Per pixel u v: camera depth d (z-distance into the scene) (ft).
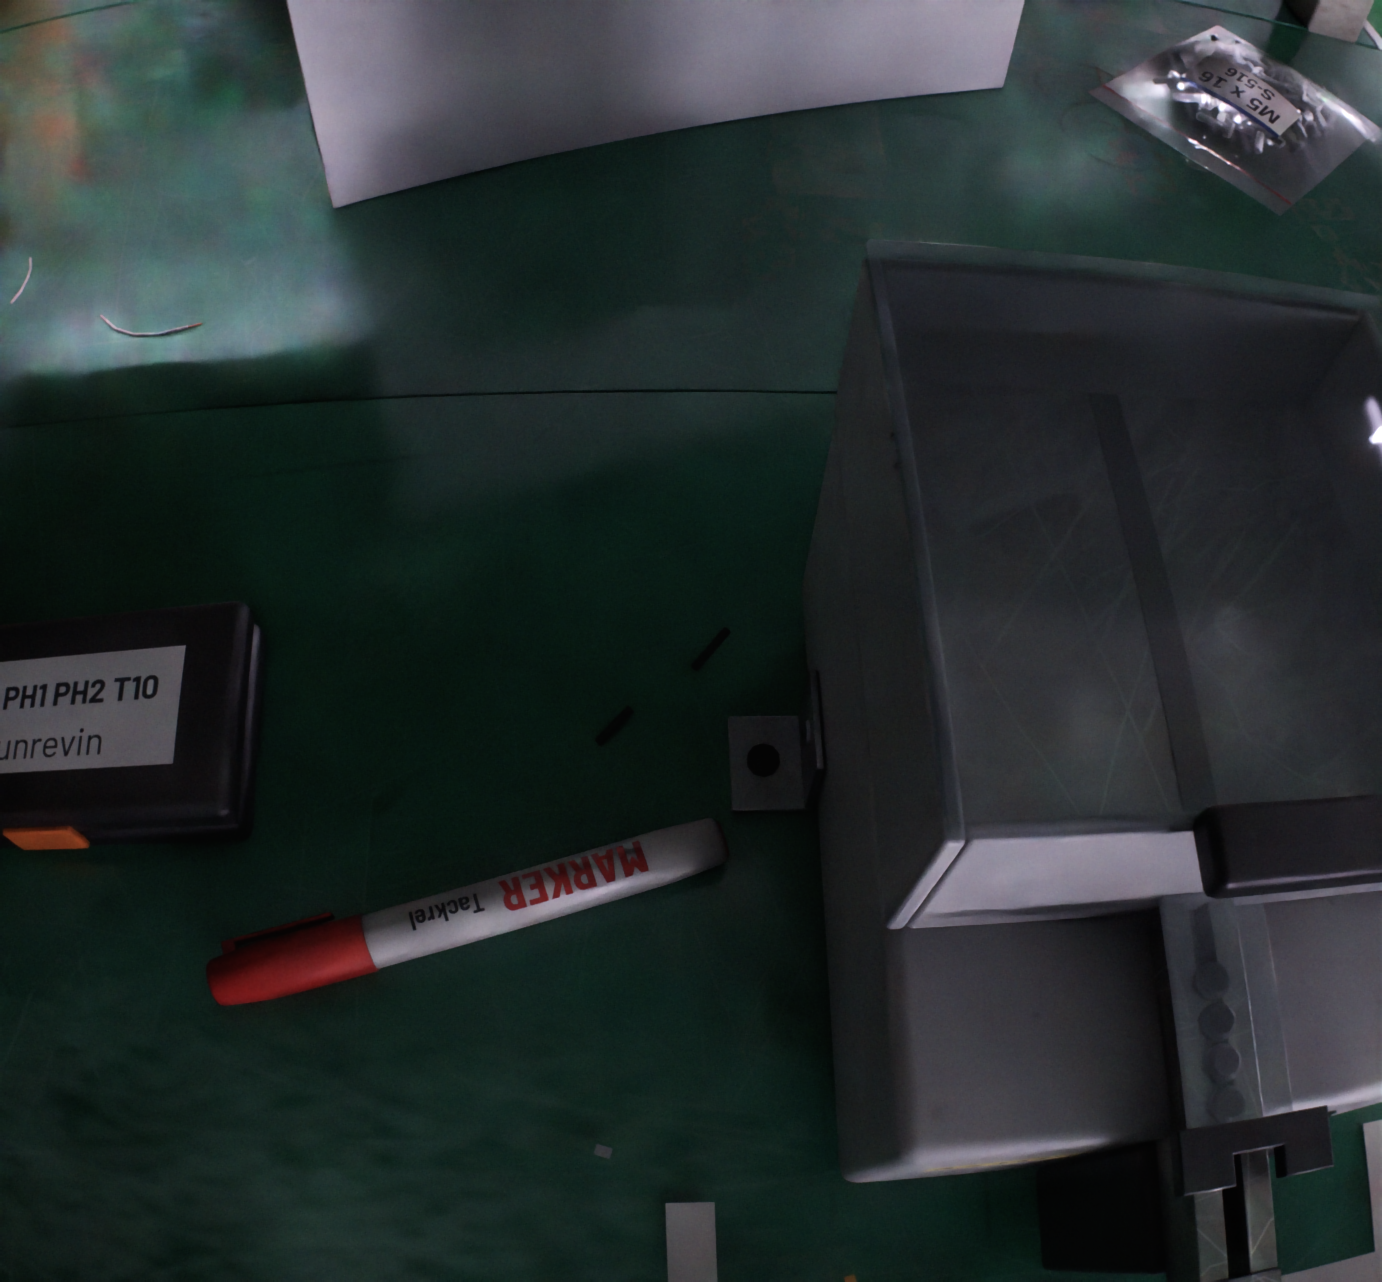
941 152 1.488
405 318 1.287
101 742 0.935
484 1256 0.839
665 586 1.132
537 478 1.183
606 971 0.957
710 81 1.415
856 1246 0.860
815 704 0.973
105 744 0.935
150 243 1.346
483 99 1.316
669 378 1.259
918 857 0.610
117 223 1.366
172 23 1.625
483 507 1.164
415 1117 0.888
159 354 1.252
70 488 1.154
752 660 1.100
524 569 1.132
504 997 0.941
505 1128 0.890
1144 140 1.553
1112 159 1.519
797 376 1.271
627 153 1.446
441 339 1.273
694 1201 0.872
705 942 0.974
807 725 0.985
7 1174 0.820
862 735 0.781
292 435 1.197
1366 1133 0.907
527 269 1.331
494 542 1.145
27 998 0.897
